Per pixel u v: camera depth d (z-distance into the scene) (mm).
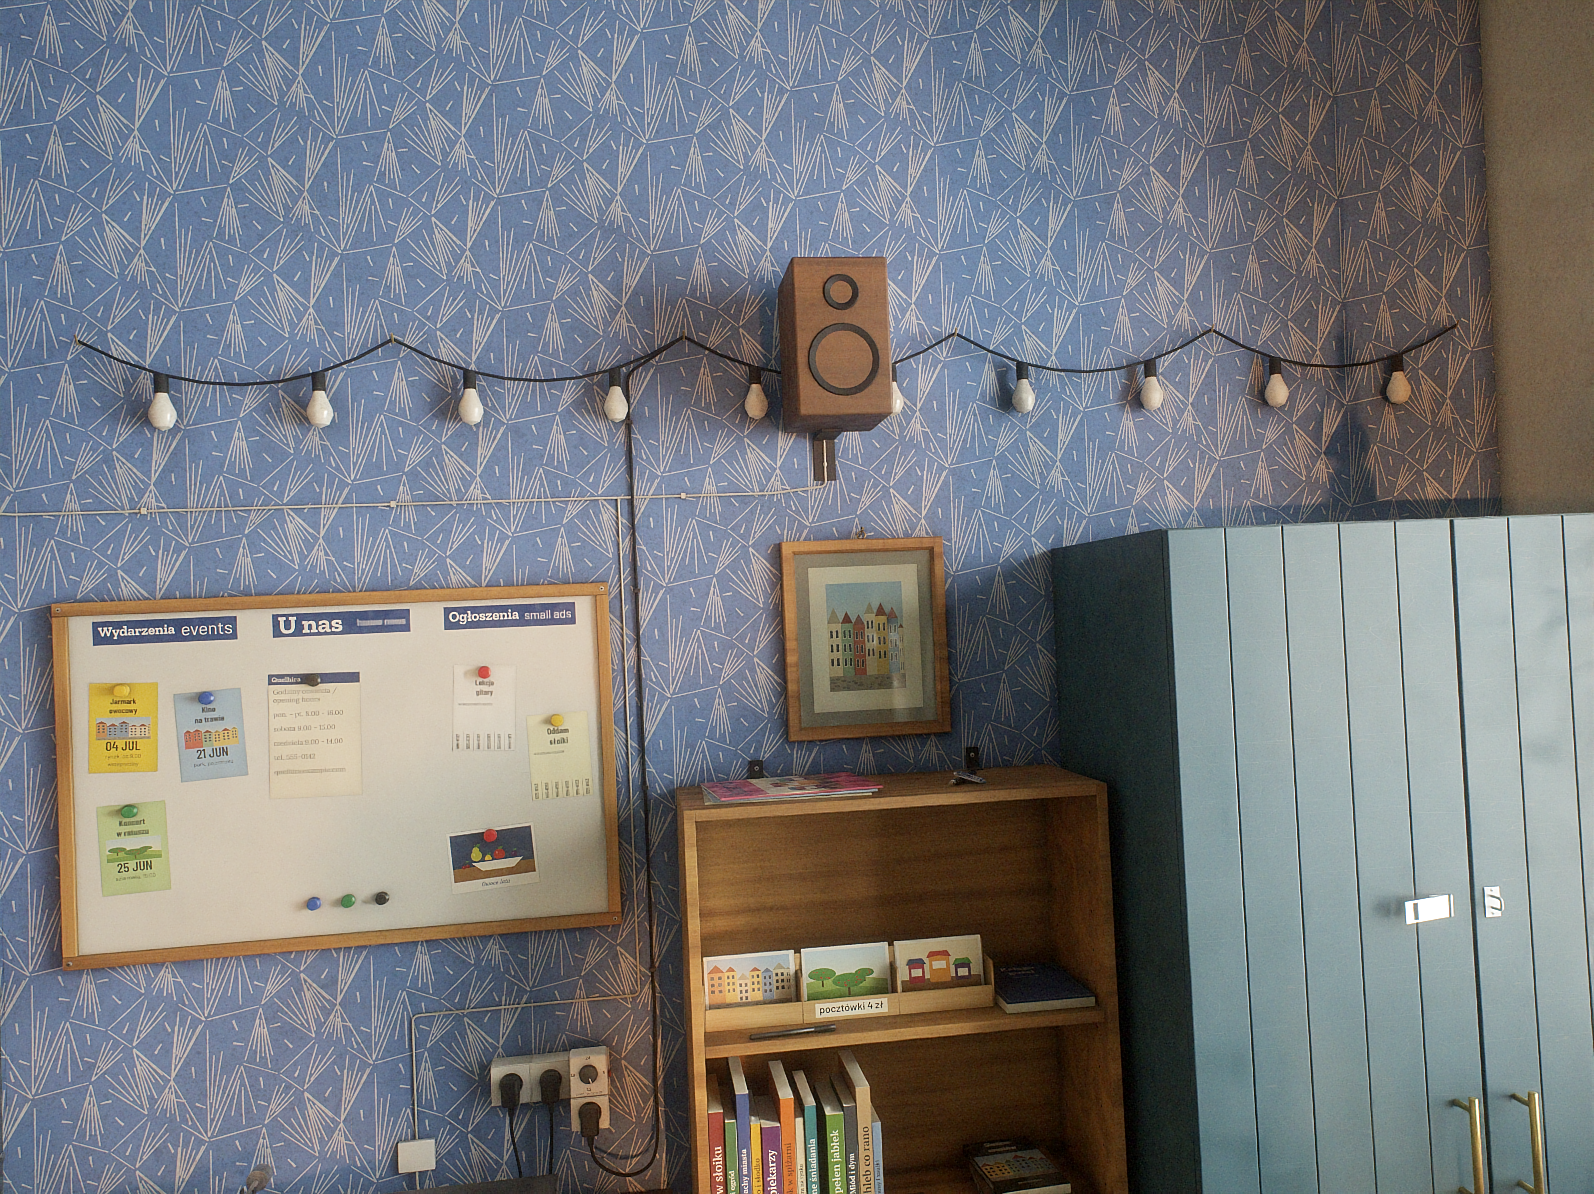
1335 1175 1800
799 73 2229
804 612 2200
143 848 2034
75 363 2047
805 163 2227
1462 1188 1822
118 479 2053
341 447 2103
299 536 2091
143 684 2039
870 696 2214
